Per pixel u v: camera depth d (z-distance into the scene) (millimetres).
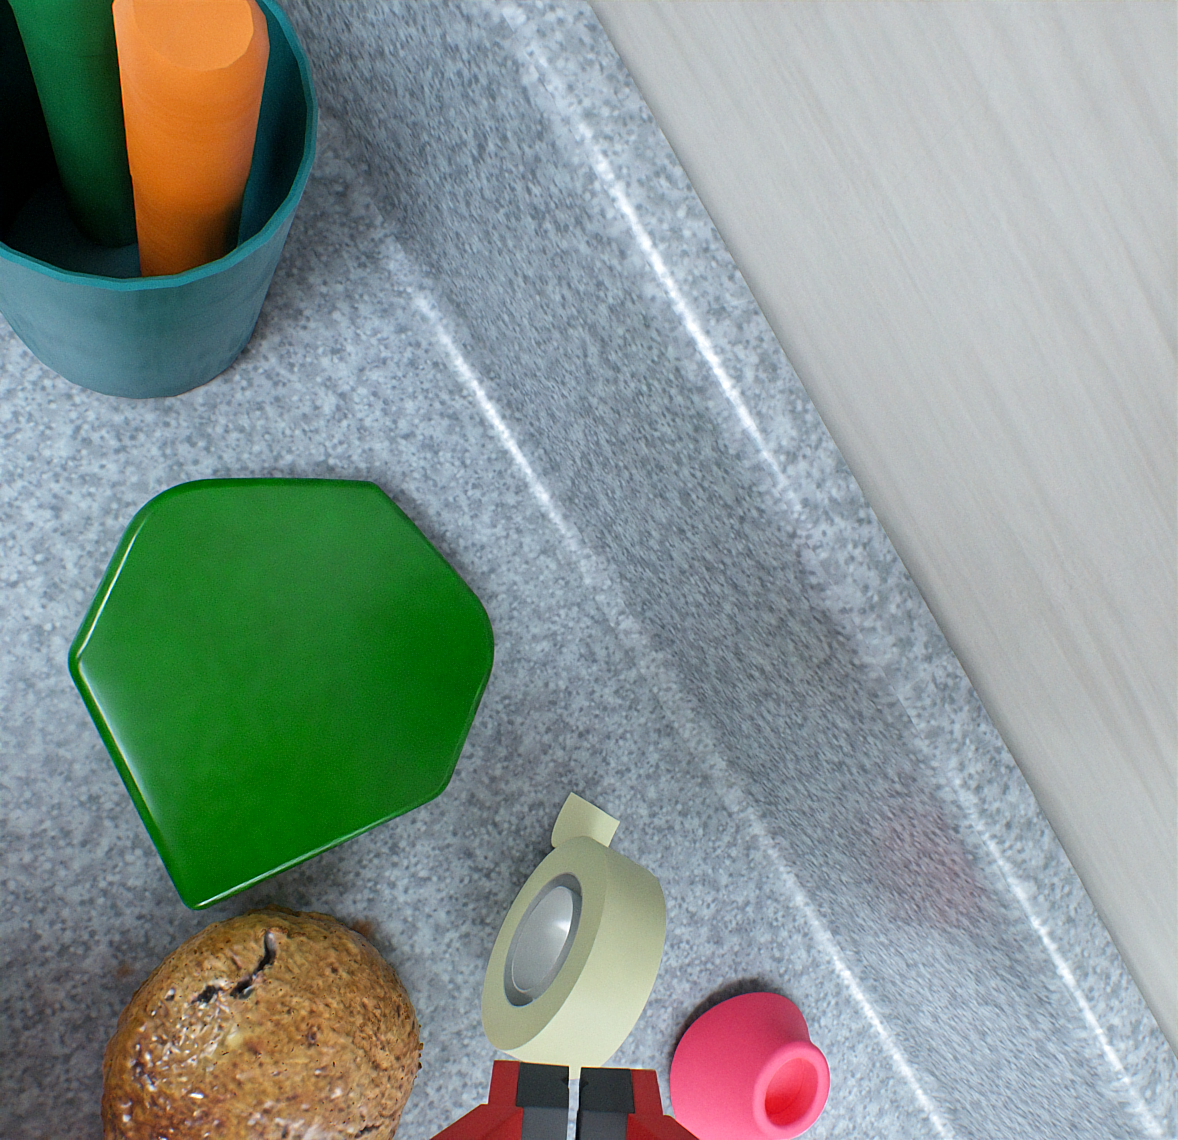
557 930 266
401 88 226
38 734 233
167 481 247
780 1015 291
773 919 310
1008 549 189
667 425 218
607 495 264
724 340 198
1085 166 135
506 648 280
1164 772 190
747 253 200
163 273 194
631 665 295
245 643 232
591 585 291
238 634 232
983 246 155
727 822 306
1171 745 185
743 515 215
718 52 175
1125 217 134
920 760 217
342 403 266
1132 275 138
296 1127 223
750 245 198
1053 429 165
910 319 176
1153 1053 235
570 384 244
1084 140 133
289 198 170
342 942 242
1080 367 154
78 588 238
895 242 169
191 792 226
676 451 222
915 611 213
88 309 170
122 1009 237
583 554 290
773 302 202
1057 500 173
